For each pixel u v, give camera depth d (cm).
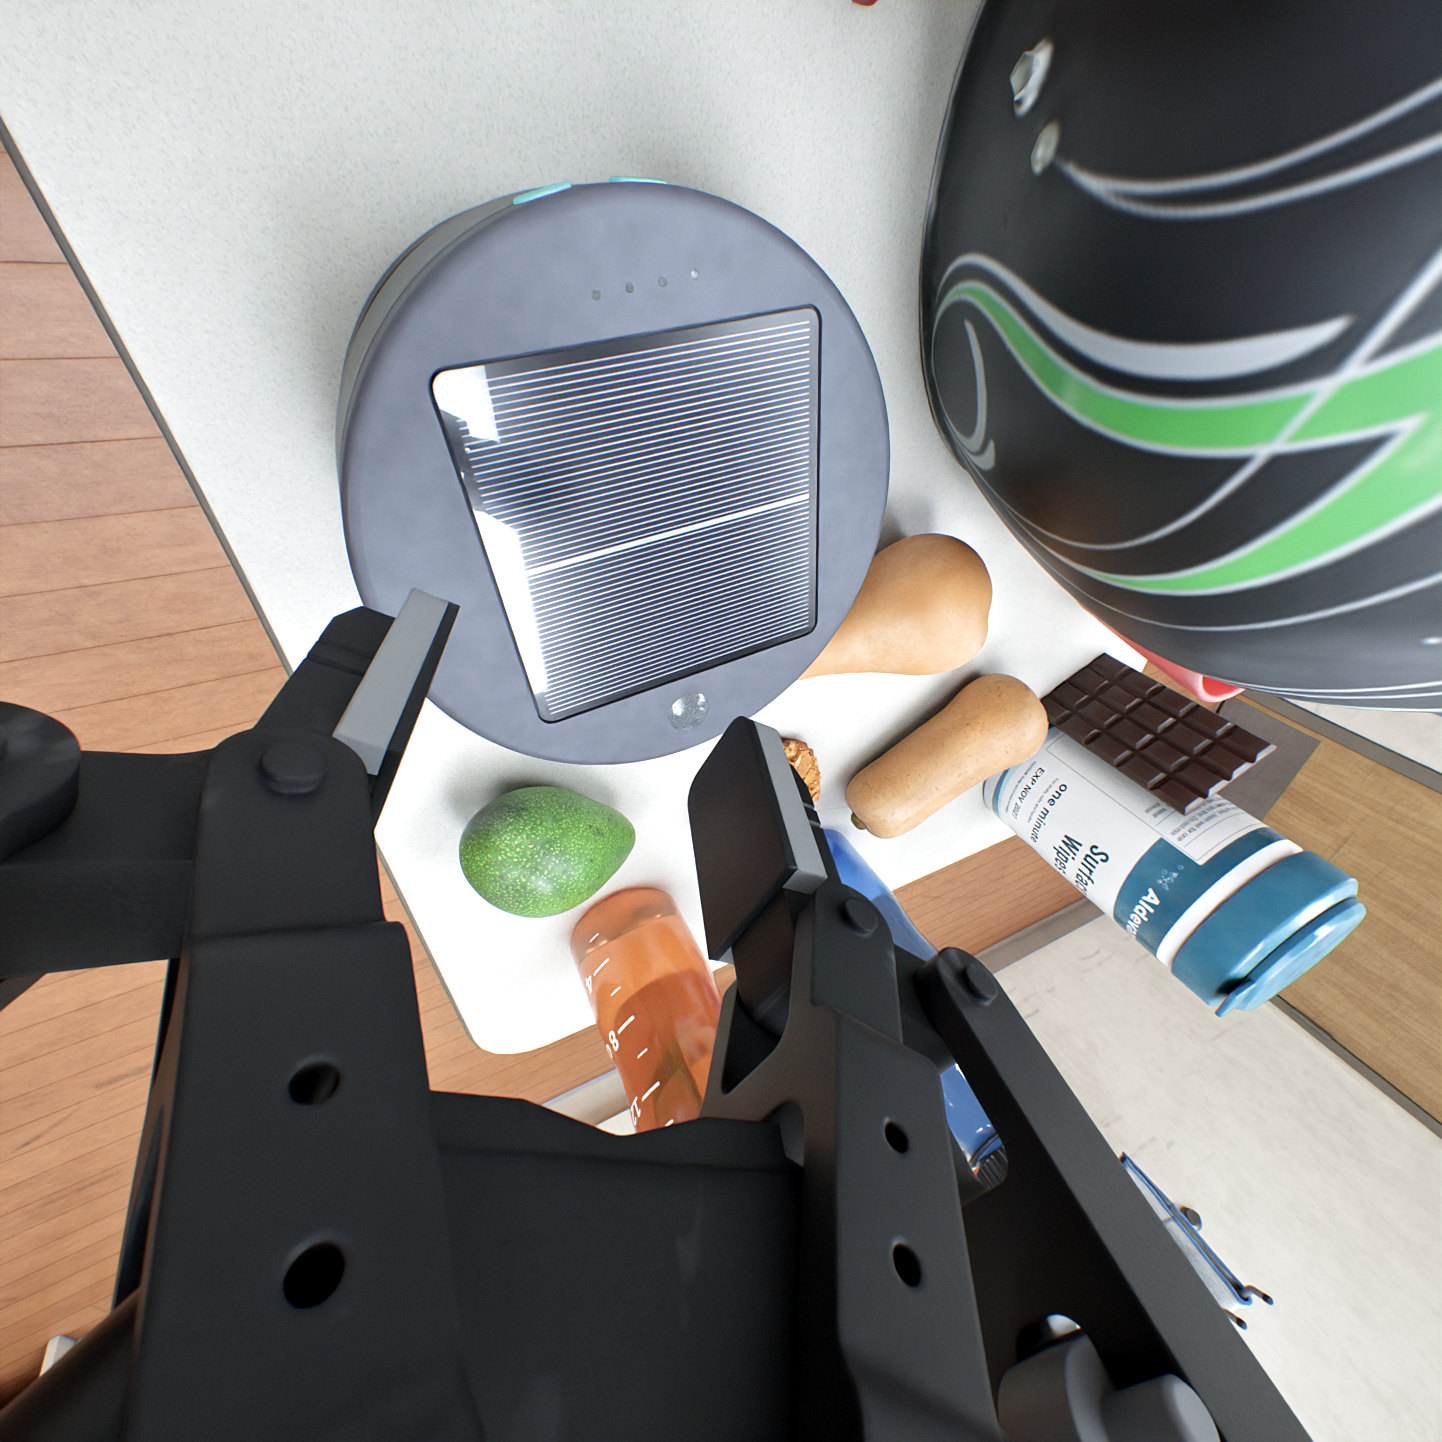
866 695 38.6
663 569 18.0
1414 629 16.1
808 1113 5.8
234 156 16.4
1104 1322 6.4
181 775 5.8
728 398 16.2
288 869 5.2
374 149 17.3
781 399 16.8
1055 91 17.7
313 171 17.0
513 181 18.8
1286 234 13.6
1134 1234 6.8
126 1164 133.4
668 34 18.6
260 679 93.1
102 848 5.1
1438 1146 234.6
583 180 19.5
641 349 14.7
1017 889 268.1
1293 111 13.2
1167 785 40.4
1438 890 212.1
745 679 21.7
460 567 15.5
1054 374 19.2
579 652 18.3
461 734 28.0
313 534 21.4
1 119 14.9
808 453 18.0
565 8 17.5
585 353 14.2
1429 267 12.4
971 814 53.0
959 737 39.0
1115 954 290.7
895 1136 5.7
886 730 41.4
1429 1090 231.0
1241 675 21.4
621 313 14.1
